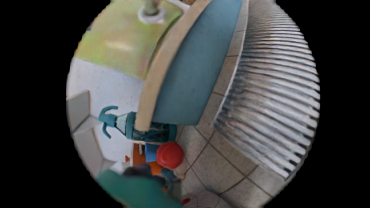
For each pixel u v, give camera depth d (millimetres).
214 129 140
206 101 167
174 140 227
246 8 103
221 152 109
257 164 56
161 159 140
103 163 168
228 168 86
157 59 75
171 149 158
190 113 154
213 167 107
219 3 89
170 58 83
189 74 125
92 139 141
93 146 134
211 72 148
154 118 116
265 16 61
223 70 156
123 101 257
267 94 77
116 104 239
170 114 130
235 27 143
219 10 99
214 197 57
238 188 54
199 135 163
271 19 51
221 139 119
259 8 65
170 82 112
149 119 93
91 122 133
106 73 176
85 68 94
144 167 51
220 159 104
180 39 79
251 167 60
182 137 212
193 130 183
